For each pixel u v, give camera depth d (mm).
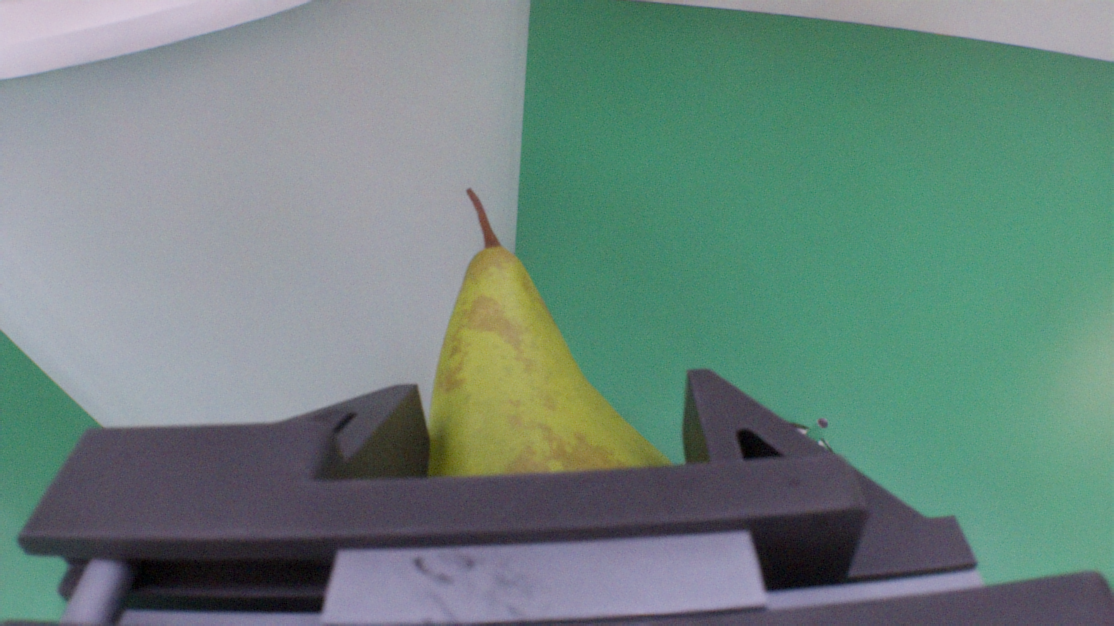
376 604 63
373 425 99
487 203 290
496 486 70
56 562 327
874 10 667
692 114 569
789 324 445
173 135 168
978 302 466
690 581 63
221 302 222
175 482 72
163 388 256
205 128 171
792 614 57
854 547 70
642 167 526
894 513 94
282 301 233
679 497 68
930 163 553
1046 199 537
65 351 239
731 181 523
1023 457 395
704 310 448
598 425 132
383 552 67
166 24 137
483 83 238
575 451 124
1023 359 438
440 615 61
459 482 71
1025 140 583
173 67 155
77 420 376
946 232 505
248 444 76
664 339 433
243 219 199
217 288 216
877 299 462
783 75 612
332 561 68
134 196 178
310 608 73
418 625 61
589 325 436
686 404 126
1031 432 405
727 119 568
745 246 484
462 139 244
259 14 146
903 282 473
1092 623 53
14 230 181
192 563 74
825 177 533
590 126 552
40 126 154
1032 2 644
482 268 146
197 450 76
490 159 273
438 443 130
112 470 73
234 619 67
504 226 327
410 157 224
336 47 176
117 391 260
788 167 537
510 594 63
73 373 256
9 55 129
